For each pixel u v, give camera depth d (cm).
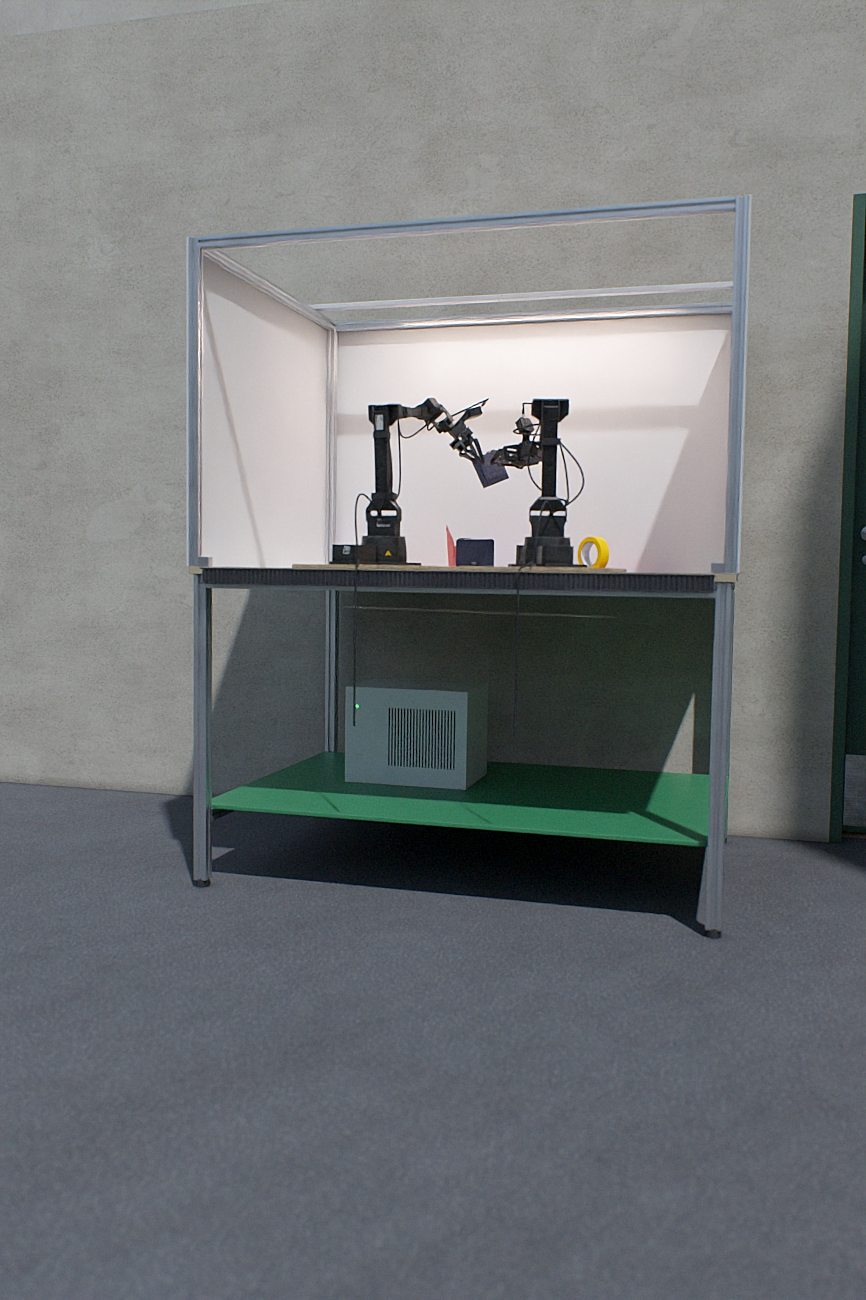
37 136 438.4
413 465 397.5
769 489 373.6
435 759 340.9
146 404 432.7
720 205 262.3
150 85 424.4
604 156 381.4
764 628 376.6
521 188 389.5
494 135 390.9
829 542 369.5
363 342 399.8
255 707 428.1
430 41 394.9
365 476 402.6
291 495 373.4
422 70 396.3
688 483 371.9
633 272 381.1
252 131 414.6
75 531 444.3
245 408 337.2
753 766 380.3
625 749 391.5
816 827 376.0
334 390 400.9
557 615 395.0
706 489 370.4
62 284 439.3
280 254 414.5
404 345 395.8
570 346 379.9
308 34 406.6
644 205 267.0
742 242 261.5
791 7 362.9
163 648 437.0
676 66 373.4
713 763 271.2
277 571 295.2
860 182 360.5
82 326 438.1
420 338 394.0
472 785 346.3
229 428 327.2
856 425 365.2
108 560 441.2
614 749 392.5
